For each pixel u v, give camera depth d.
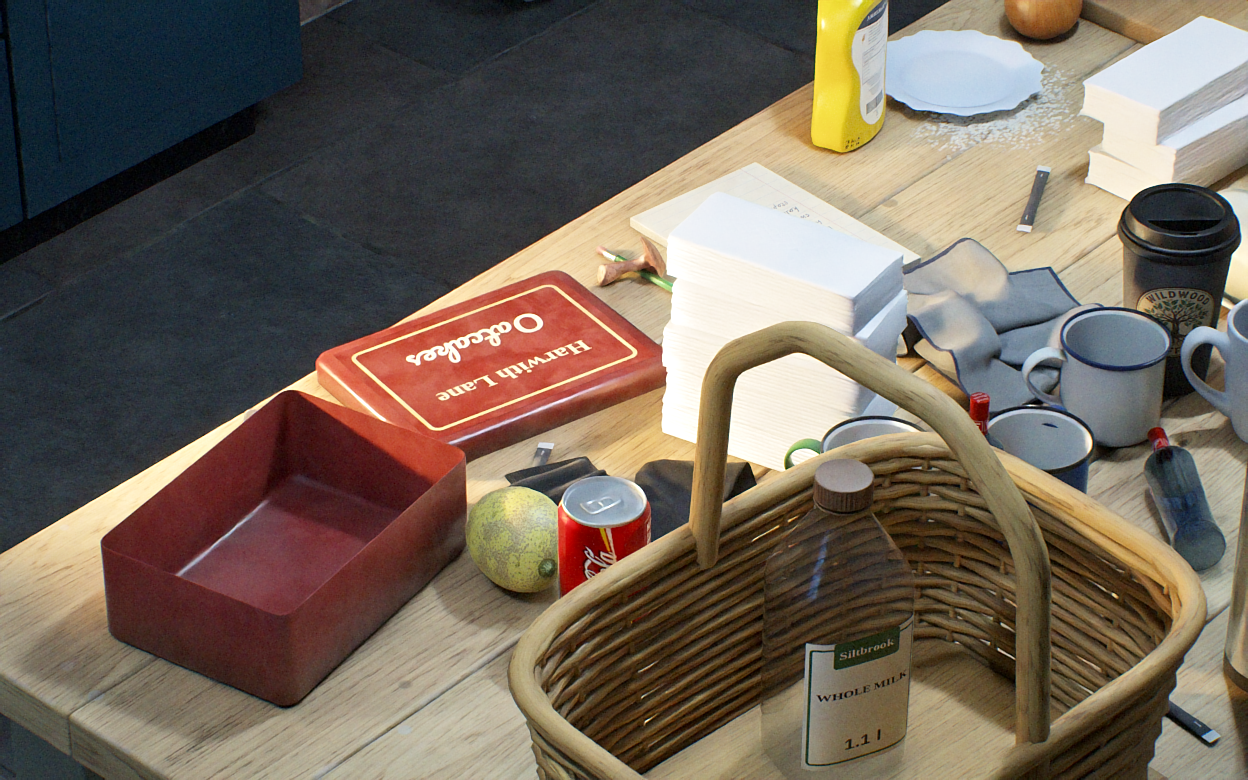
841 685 2.470
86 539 2.784
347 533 2.789
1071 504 2.542
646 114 4.893
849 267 2.778
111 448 4.239
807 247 2.801
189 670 2.651
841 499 2.416
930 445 2.601
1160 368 2.867
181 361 4.391
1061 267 3.117
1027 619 2.274
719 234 2.814
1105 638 2.555
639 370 2.942
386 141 4.830
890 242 3.131
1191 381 2.875
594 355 2.958
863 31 3.216
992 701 2.607
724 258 2.792
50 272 4.557
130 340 4.429
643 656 2.505
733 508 2.531
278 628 2.574
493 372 2.937
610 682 2.492
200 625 2.616
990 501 2.255
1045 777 2.336
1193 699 2.630
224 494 2.771
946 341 2.966
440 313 3.010
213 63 4.602
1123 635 2.537
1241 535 2.584
